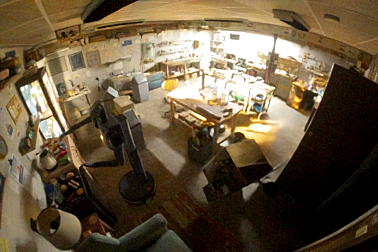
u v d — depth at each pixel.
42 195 1.100
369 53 1.412
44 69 1.799
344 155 1.187
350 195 1.576
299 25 1.218
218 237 1.380
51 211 0.673
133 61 4.706
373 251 0.369
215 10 1.837
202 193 2.179
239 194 2.128
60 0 0.499
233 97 4.259
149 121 3.715
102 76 4.262
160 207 1.996
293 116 3.868
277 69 4.840
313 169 1.561
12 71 0.897
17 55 1.435
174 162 2.683
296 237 1.453
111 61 4.081
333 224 1.425
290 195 1.988
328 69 3.407
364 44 0.958
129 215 1.876
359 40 0.911
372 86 0.733
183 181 2.361
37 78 1.468
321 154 1.417
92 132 3.391
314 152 1.481
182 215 1.899
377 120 0.781
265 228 1.653
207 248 1.288
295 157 1.707
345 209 1.543
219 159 1.826
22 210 0.660
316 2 0.491
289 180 1.907
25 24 0.600
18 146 1.021
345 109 1.040
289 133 3.254
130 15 2.027
